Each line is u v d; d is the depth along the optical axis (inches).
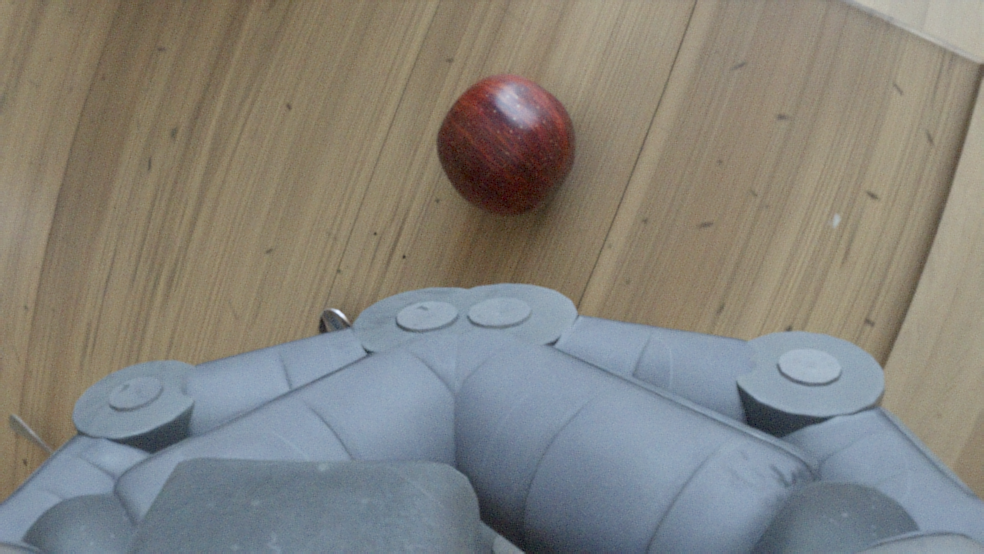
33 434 19.55
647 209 13.61
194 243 17.46
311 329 16.23
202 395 3.15
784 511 2.09
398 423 2.90
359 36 15.72
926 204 11.66
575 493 2.48
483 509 2.90
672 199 13.43
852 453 2.35
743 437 2.46
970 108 11.26
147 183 18.08
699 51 13.17
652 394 2.82
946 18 35.48
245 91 16.86
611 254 13.86
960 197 35.72
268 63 16.61
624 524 2.30
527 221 14.44
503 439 2.80
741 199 12.97
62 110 19.59
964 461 35.55
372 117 15.62
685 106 13.30
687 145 13.31
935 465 2.20
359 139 15.73
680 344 3.17
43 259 19.93
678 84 13.34
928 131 11.59
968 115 11.29
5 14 21.22
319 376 3.30
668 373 3.03
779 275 12.74
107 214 18.70
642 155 13.62
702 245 13.25
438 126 15.07
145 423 2.93
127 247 18.38
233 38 17.01
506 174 12.03
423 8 15.17
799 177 12.57
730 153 13.02
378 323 3.66
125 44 18.52
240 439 2.68
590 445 2.55
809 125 12.47
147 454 2.89
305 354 3.39
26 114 20.40
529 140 11.91
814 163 12.46
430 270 15.18
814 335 3.15
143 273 18.16
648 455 2.42
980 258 35.31
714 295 13.18
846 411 2.55
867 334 12.13
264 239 16.66
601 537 2.36
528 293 3.85
